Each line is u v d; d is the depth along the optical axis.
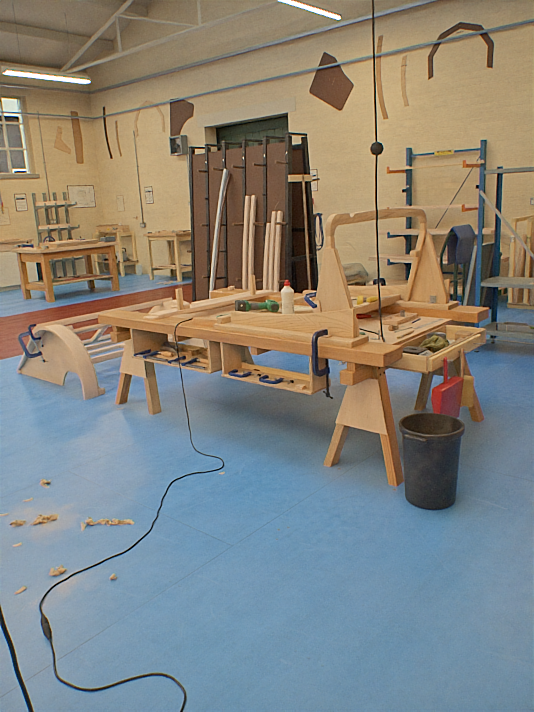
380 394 2.846
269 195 5.932
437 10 7.381
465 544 2.342
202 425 3.752
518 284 4.716
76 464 3.280
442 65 7.491
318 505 2.702
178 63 10.393
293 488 2.873
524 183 7.175
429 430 2.750
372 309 3.518
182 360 3.684
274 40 8.887
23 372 5.180
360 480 2.916
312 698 1.661
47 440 3.647
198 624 1.980
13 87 11.007
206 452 3.344
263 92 9.360
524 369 4.523
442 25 7.382
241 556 2.347
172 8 10.201
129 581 2.228
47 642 1.934
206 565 2.301
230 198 6.276
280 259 5.960
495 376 4.395
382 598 2.057
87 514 2.735
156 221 11.696
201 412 3.986
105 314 3.990
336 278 2.832
